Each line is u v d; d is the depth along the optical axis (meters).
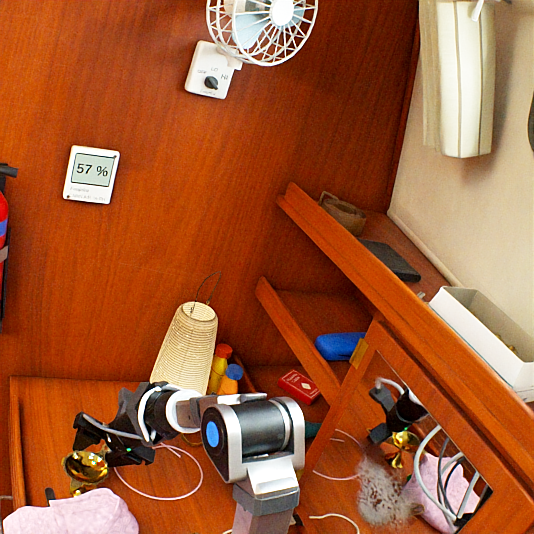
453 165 0.867
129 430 0.747
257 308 1.159
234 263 1.079
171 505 0.856
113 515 0.696
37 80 0.760
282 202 1.016
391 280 0.723
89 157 0.843
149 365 1.129
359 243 0.803
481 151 0.703
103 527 0.684
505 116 0.706
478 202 0.791
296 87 0.936
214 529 0.835
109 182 0.879
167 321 1.089
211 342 1.012
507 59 0.684
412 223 1.028
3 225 0.780
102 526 0.687
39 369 1.029
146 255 0.996
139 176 0.913
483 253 0.777
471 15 0.606
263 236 1.073
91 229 0.928
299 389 1.178
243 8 0.697
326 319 1.096
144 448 0.833
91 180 0.864
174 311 1.083
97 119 0.833
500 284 0.729
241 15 0.687
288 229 1.086
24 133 0.795
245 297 1.132
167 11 0.783
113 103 0.830
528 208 0.662
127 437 0.754
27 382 1.007
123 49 0.790
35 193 0.853
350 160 1.058
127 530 0.711
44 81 0.765
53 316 0.983
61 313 0.987
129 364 1.108
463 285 0.834
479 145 0.696
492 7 0.605
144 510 0.826
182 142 0.912
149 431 0.751
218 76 0.844
